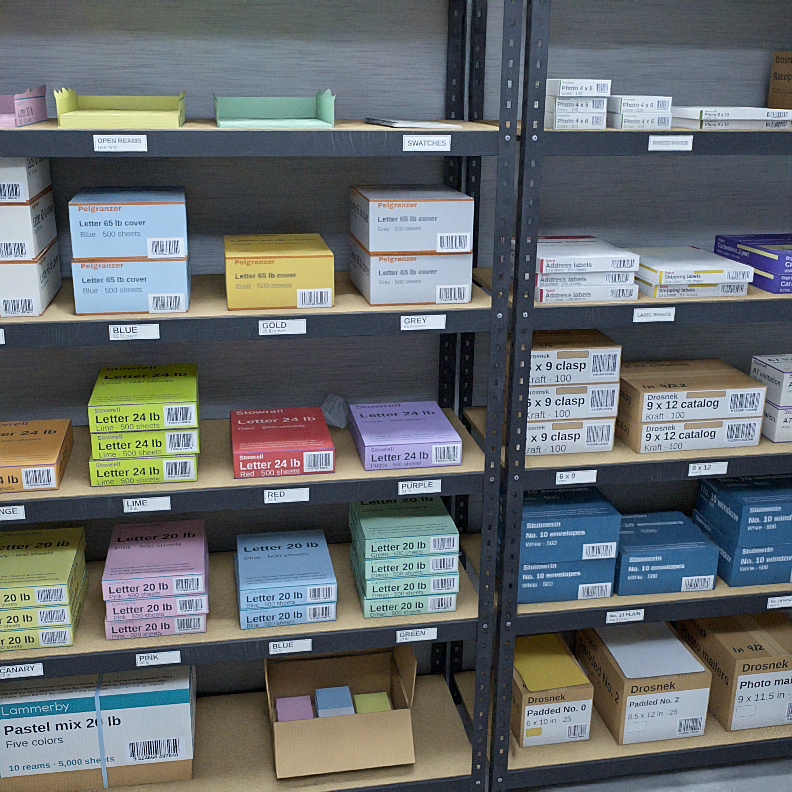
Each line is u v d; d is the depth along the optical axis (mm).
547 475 2200
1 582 2117
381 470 2173
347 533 2683
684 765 2536
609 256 2110
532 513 2314
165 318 1945
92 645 2164
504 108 1926
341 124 2073
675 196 2555
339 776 2418
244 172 2339
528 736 2523
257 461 2112
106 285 1938
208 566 2516
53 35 2173
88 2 2166
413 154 1925
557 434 2261
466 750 2517
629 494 2808
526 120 1944
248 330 1974
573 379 2224
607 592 2384
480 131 1935
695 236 2600
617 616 2352
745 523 2388
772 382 2356
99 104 2099
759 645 2597
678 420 2286
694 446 2311
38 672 2120
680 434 2293
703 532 2566
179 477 2091
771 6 2447
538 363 2197
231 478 2120
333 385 2544
